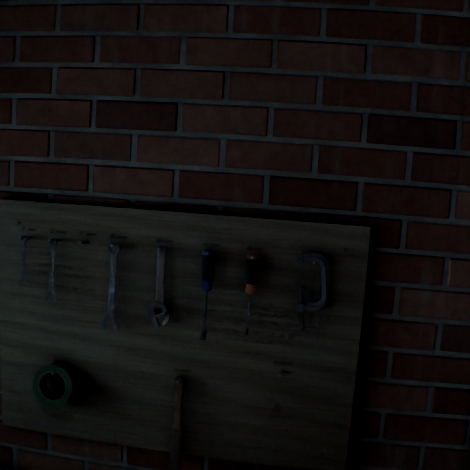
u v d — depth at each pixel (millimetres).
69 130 1755
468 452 1688
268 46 1639
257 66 1650
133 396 1789
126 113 1719
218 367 1738
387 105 1611
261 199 1693
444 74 1578
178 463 1758
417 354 1680
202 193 1716
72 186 1770
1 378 1851
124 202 1752
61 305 1789
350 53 1607
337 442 1712
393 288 1667
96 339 1785
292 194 1677
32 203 1764
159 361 1763
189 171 1715
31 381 1836
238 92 1667
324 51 1617
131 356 1774
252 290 1645
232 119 1678
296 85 1641
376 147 1631
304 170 1666
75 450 1876
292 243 1664
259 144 1676
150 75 1697
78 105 1738
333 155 1649
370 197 1646
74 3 1708
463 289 1640
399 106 1607
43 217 1764
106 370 1792
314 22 1613
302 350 1695
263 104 1663
